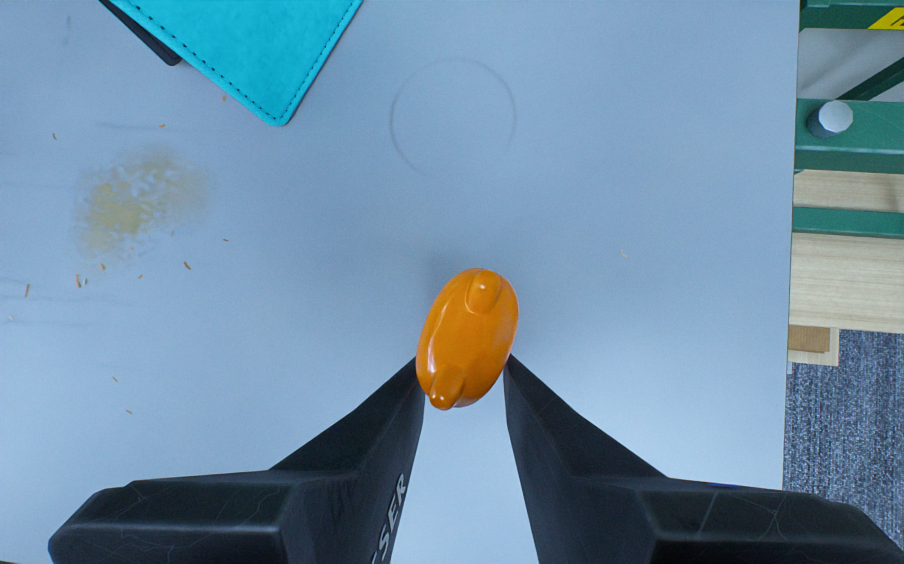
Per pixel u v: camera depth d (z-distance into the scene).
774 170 0.180
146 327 0.200
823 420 0.994
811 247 0.536
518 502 0.179
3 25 0.219
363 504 0.072
